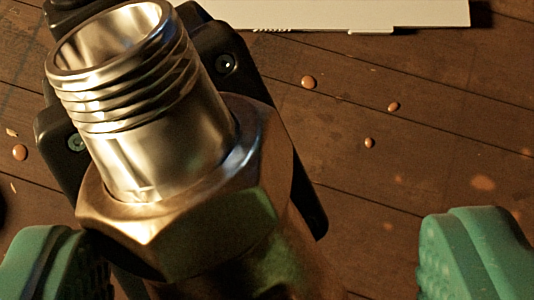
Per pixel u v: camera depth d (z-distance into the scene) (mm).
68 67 119
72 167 167
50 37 413
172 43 109
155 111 108
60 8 168
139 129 108
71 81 107
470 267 94
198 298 116
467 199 373
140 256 111
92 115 110
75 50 121
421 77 391
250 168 110
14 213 390
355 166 381
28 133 400
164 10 113
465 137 381
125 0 165
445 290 101
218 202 108
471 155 378
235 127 119
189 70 112
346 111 389
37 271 104
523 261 93
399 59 394
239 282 115
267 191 110
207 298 116
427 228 107
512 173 374
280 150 119
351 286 367
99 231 117
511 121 381
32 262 106
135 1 121
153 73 108
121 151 110
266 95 170
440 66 391
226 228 109
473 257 96
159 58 108
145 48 106
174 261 109
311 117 390
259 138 114
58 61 116
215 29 169
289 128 389
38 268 105
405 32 397
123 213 113
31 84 407
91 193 121
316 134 387
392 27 390
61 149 165
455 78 389
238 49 166
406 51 395
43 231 114
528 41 391
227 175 110
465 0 391
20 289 100
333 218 376
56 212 388
